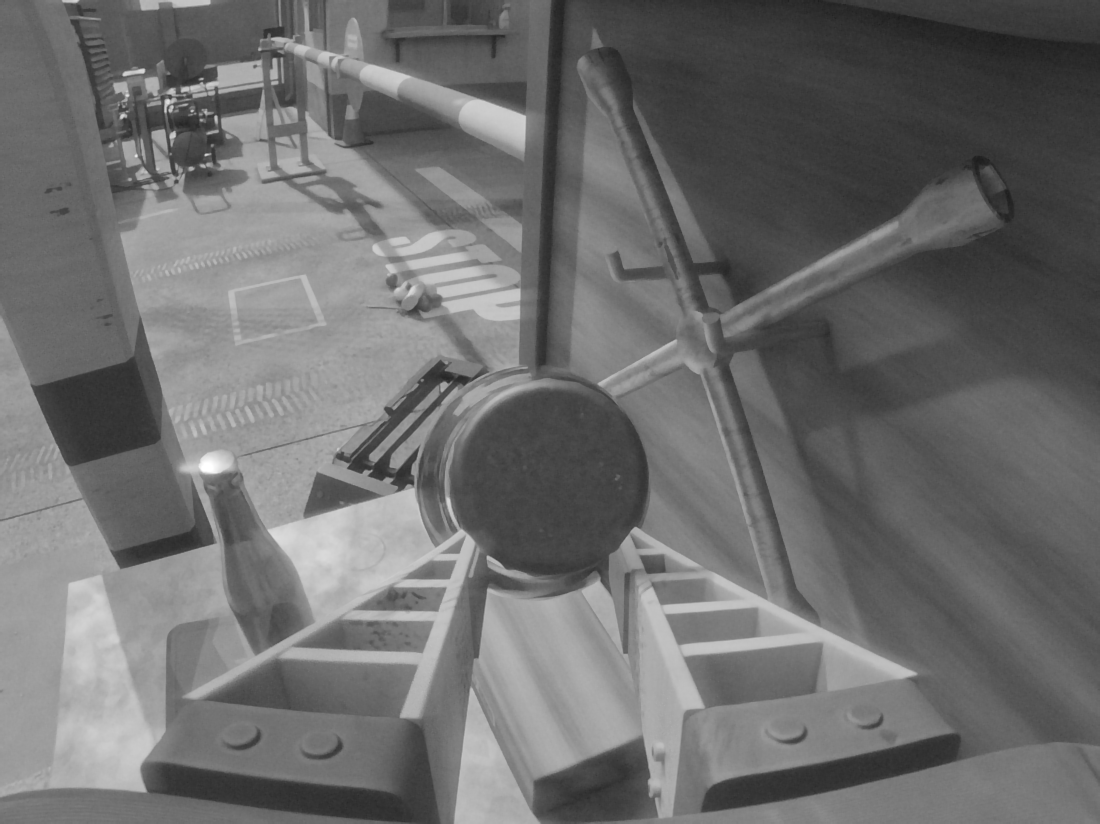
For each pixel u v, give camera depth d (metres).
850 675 0.077
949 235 0.186
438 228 3.624
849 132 0.264
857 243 0.225
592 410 0.110
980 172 0.180
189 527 0.694
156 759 0.054
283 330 2.571
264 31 4.460
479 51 5.825
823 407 0.327
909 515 0.289
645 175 0.335
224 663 0.487
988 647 0.253
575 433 0.109
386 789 0.055
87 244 0.478
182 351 2.401
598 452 0.109
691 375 0.425
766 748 0.060
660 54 0.362
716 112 0.337
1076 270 0.186
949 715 0.279
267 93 4.254
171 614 0.521
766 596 0.406
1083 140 0.171
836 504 0.334
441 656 0.083
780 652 0.082
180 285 2.918
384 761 0.059
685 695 0.071
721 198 0.355
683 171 0.378
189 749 0.057
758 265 0.344
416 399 1.342
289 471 1.870
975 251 0.225
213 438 1.967
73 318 0.503
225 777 0.054
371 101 5.610
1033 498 0.223
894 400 0.284
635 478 0.109
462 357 2.464
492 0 7.486
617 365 0.507
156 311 2.684
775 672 0.083
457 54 5.740
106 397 0.560
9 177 0.414
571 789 0.404
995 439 0.237
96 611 0.507
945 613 0.276
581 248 0.511
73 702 0.427
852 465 0.317
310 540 0.619
